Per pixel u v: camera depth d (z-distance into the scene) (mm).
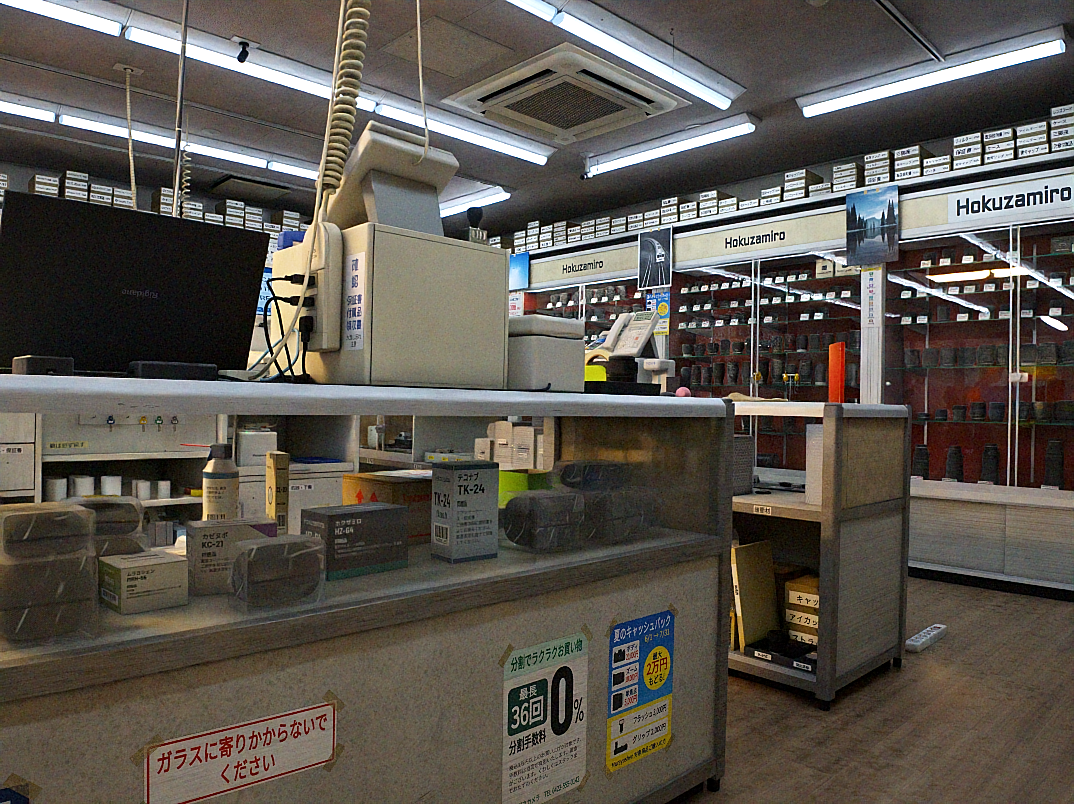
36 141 4650
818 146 4597
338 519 1254
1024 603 3475
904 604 2597
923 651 2776
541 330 1387
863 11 2988
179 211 5425
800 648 2454
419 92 3921
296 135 4578
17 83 3762
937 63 3374
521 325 1400
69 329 1059
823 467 2231
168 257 1116
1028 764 1855
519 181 5496
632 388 1581
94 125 4214
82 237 1028
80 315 1062
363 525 1291
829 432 2219
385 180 1266
